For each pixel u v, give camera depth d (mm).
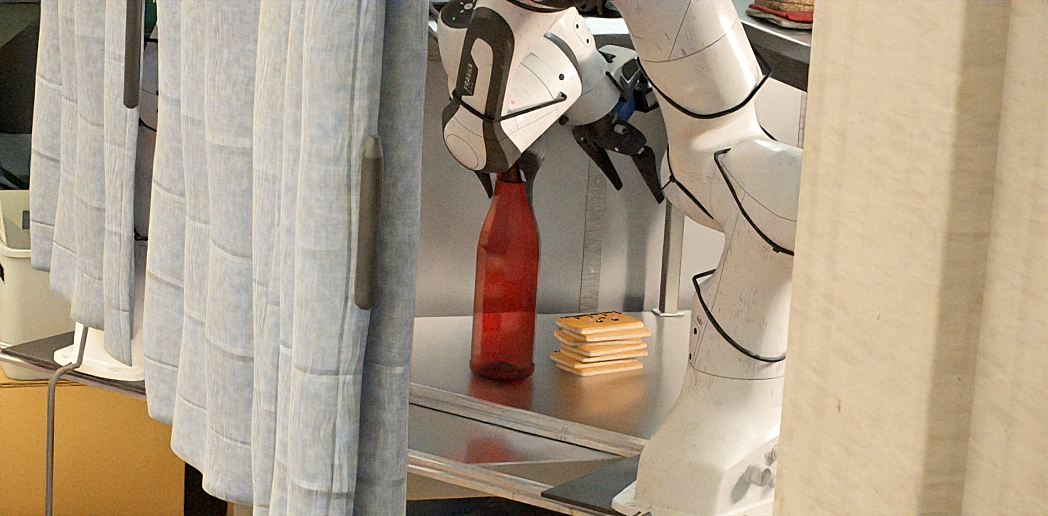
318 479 2195
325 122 2133
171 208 2828
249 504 2623
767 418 2939
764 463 2935
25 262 3737
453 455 3177
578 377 3544
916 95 1004
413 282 2203
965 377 1006
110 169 3050
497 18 3019
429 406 3361
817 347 1085
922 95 1000
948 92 982
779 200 2827
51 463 3310
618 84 3625
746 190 2861
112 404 3826
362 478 2232
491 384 3486
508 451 3206
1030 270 969
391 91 2170
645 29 2809
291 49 2192
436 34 3599
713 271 2971
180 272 2837
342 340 2167
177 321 2853
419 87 2170
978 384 1005
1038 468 966
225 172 2554
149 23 6693
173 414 2865
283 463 2260
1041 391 963
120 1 3003
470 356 3614
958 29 977
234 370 2594
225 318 2590
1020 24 972
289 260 2222
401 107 2170
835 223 1068
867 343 1044
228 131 2545
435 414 3338
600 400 3444
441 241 3833
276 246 2372
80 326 3358
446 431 3270
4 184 5140
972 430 1010
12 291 3748
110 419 3829
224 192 2560
